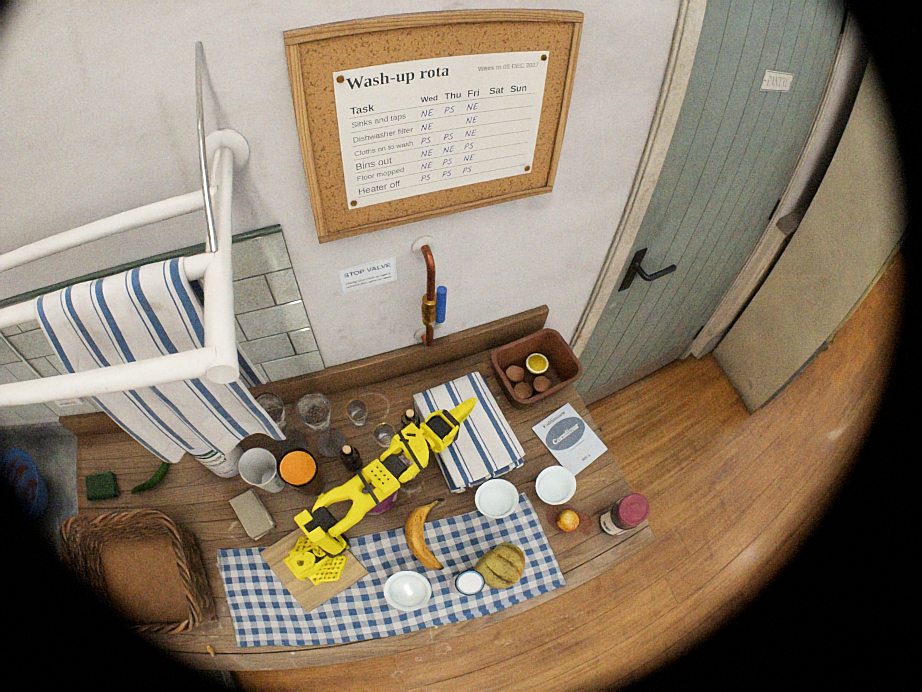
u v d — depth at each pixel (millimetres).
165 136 468
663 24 590
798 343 1375
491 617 584
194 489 745
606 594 1179
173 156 490
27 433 707
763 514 1268
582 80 625
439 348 956
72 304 319
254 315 716
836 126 1104
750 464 1484
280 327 758
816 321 1267
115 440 793
